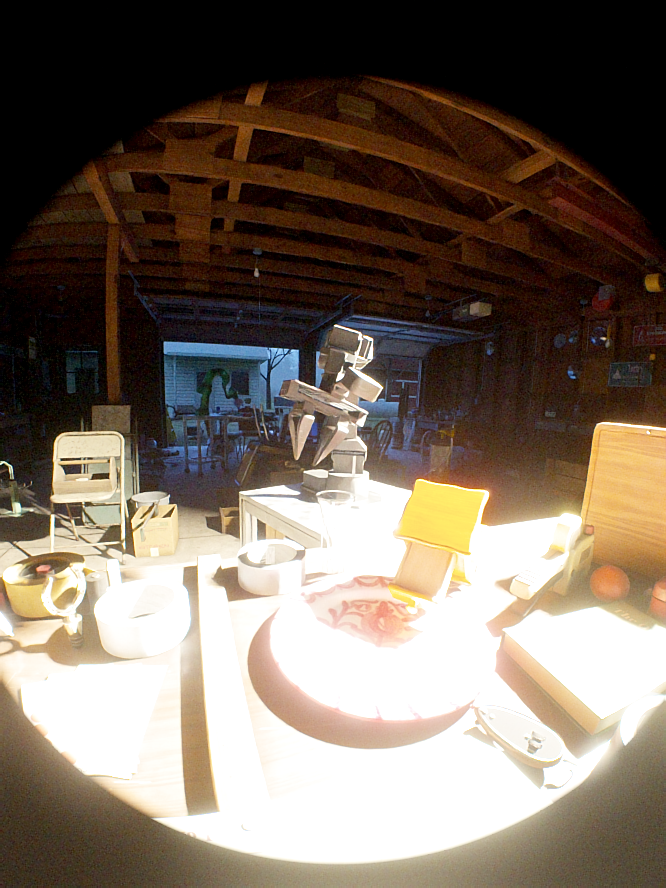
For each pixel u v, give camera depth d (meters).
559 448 5.782
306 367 7.487
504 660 0.388
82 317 5.855
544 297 4.793
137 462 2.692
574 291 4.198
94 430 2.632
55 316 5.674
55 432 6.064
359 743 0.282
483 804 0.203
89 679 0.319
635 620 0.404
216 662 0.350
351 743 0.282
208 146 2.047
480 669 0.348
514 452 6.738
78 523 2.644
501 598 0.524
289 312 5.524
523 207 2.337
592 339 5.037
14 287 3.968
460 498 0.485
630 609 0.430
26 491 3.418
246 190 3.236
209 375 4.454
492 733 0.261
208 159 2.070
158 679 0.338
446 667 0.363
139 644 0.363
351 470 1.011
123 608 0.426
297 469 2.792
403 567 0.460
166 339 6.386
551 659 0.346
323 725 0.301
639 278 3.794
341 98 2.761
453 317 5.040
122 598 0.424
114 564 0.470
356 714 0.291
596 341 4.976
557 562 0.489
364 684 0.340
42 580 0.411
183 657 0.377
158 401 6.702
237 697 0.306
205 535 2.569
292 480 2.880
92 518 2.557
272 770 0.253
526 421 6.428
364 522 0.842
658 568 0.537
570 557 0.512
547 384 5.931
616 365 4.664
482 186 2.159
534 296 4.724
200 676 0.351
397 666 0.367
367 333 7.132
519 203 2.291
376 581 0.532
